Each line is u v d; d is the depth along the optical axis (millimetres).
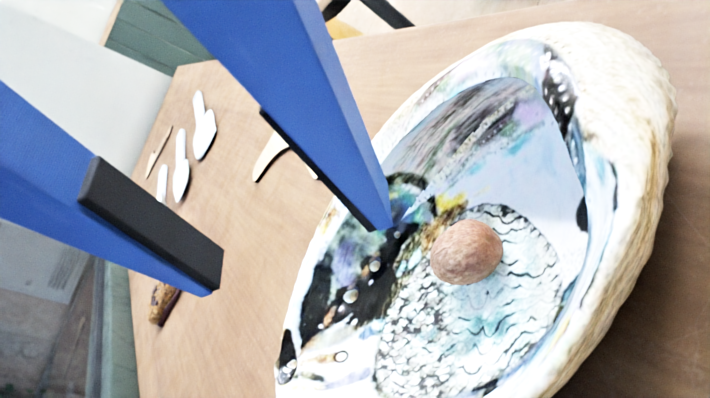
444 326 183
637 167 106
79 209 88
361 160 84
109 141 1315
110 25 2786
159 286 535
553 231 160
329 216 212
